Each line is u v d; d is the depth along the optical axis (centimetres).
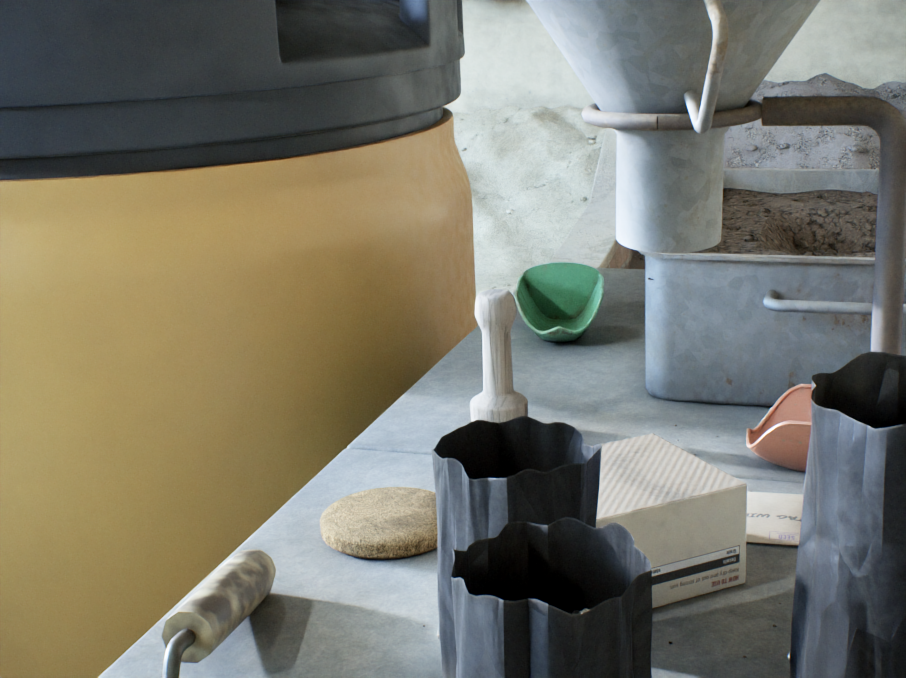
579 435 73.3
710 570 85.0
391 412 122.0
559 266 148.0
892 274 82.0
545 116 356.2
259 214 153.1
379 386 167.0
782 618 82.0
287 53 150.7
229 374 154.3
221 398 154.6
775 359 117.2
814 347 115.9
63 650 159.8
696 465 87.9
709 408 119.4
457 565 59.0
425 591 87.5
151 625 159.5
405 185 168.2
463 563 59.3
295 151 156.4
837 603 57.9
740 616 82.4
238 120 148.7
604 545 60.7
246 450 157.4
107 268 147.6
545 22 80.4
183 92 144.7
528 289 149.1
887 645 56.4
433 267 173.2
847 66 337.6
